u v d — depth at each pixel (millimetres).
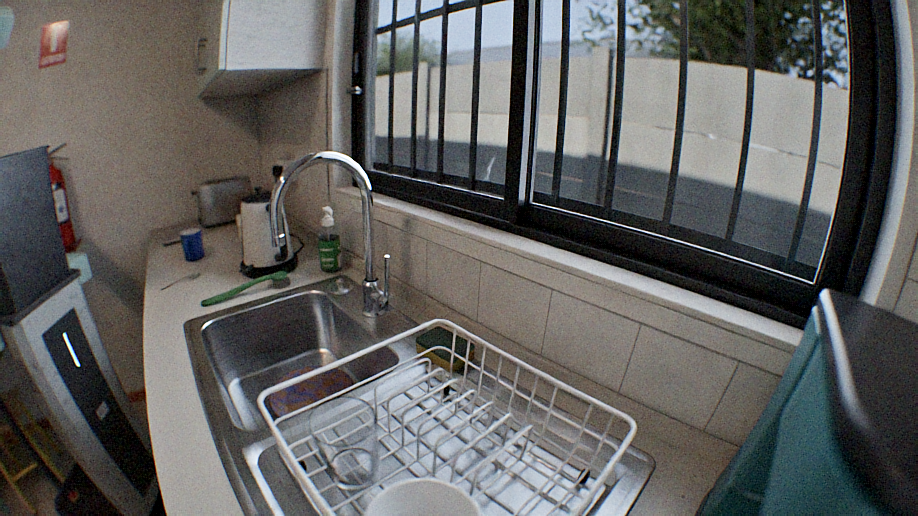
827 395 120
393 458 423
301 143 1140
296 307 834
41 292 425
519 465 418
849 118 250
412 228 783
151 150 1186
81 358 529
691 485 346
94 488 583
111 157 1045
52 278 468
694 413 400
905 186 167
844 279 281
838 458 80
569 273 529
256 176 1615
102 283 1118
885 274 198
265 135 1463
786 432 159
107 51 870
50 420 397
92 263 1065
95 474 472
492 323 657
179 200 1351
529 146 631
